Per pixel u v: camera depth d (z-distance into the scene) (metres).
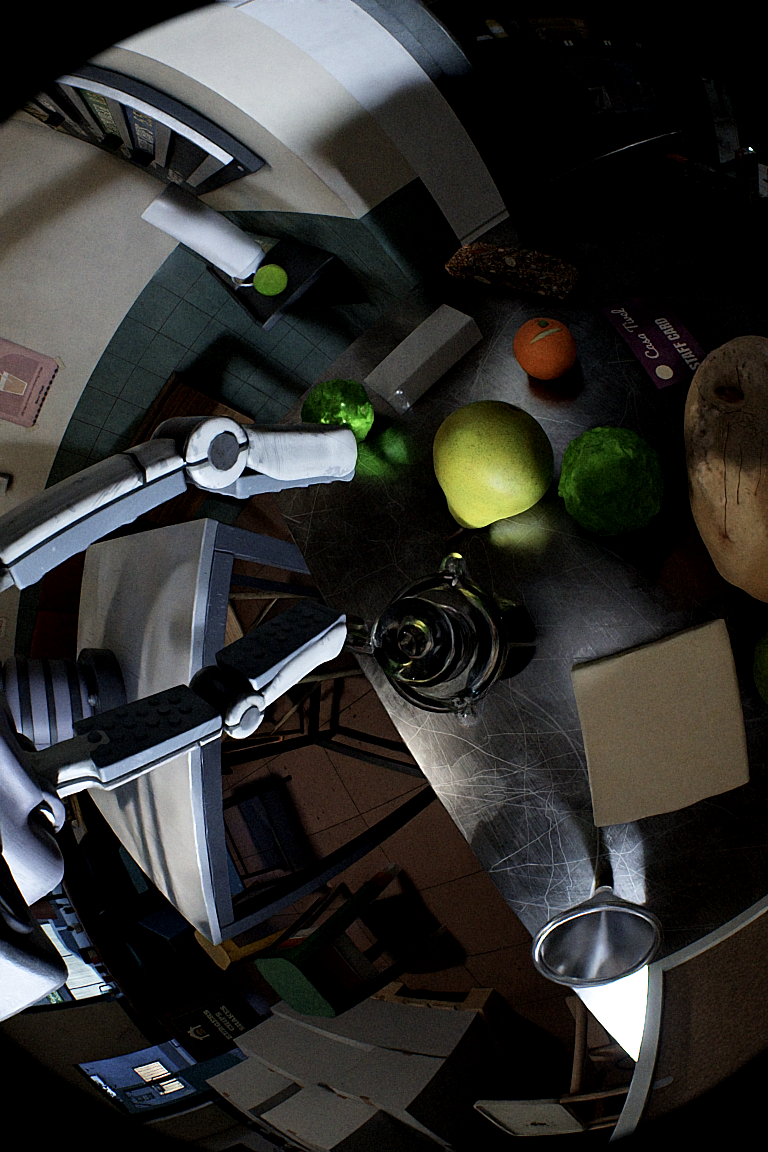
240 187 0.296
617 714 0.158
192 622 0.355
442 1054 0.525
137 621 0.438
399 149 0.167
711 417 0.105
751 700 0.137
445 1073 0.430
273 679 0.083
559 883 0.173
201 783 0.348
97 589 0.569
